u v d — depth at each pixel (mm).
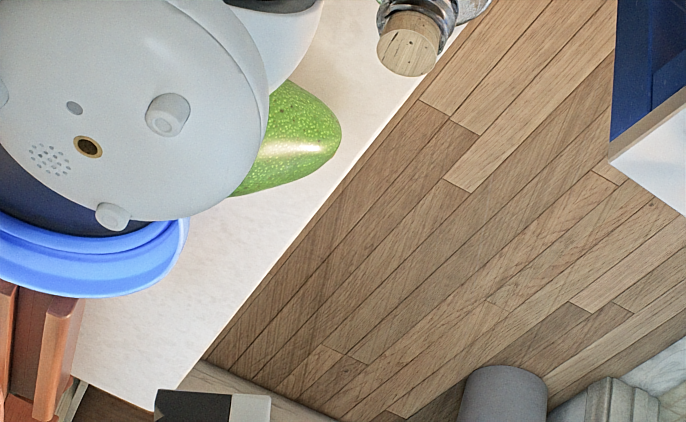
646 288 1726
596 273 1726
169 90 248
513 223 1678
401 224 1748
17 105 263
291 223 477
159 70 246
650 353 1869
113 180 278
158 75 246
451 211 1691
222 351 2232
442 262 1802
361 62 389
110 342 612
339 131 395
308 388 2269
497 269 1781
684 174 537
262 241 493
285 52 295
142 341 600
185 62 247
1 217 519
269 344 2159
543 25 1353
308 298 1989
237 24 263
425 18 245
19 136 273
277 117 373
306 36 301
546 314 1850
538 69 1414
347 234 1806
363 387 2208
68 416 2096
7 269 518
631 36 591
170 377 627
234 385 2285
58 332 534
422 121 1547
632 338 1846
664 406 1999
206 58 250
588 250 1688
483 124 1522
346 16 374
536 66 1411
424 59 246
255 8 283
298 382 2257
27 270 521
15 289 523
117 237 510
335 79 400
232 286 530
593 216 1619
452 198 1666
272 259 503
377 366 2126
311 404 2323
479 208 1669
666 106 516
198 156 263
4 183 501
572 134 1493
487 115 1506
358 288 1923
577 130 1485
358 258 1851
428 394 2167
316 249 1859
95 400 2147
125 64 244
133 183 276
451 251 1773
